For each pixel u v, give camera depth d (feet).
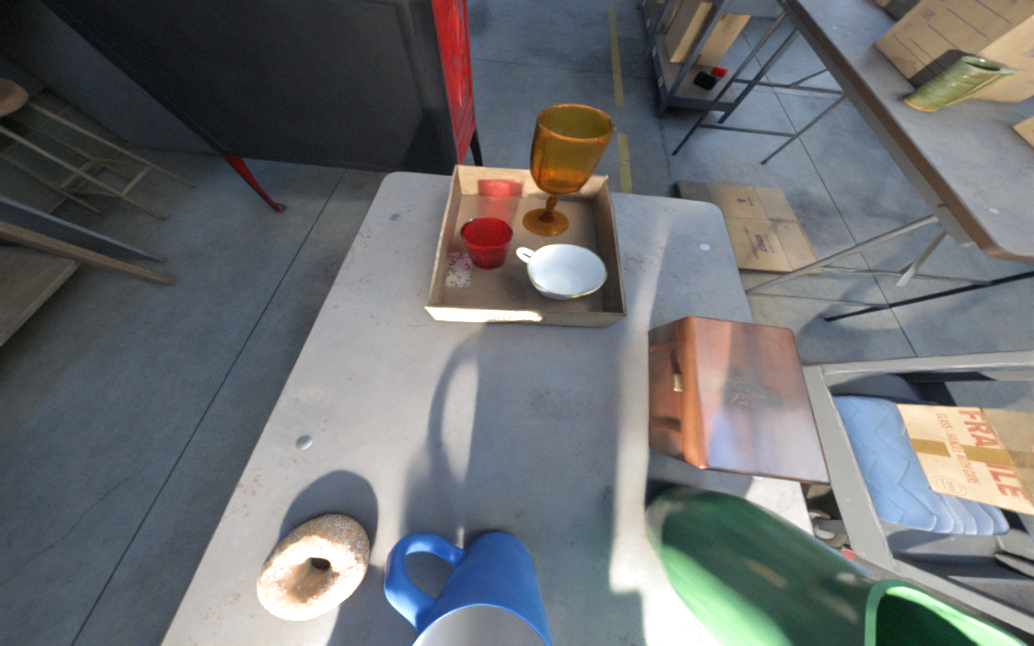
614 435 0.954
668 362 0.940
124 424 2.891
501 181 1.285
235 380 3.147
